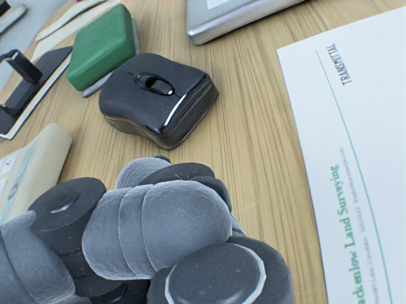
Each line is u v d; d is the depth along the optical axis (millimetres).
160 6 389
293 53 221
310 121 181
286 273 58
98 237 67
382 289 112
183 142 220
